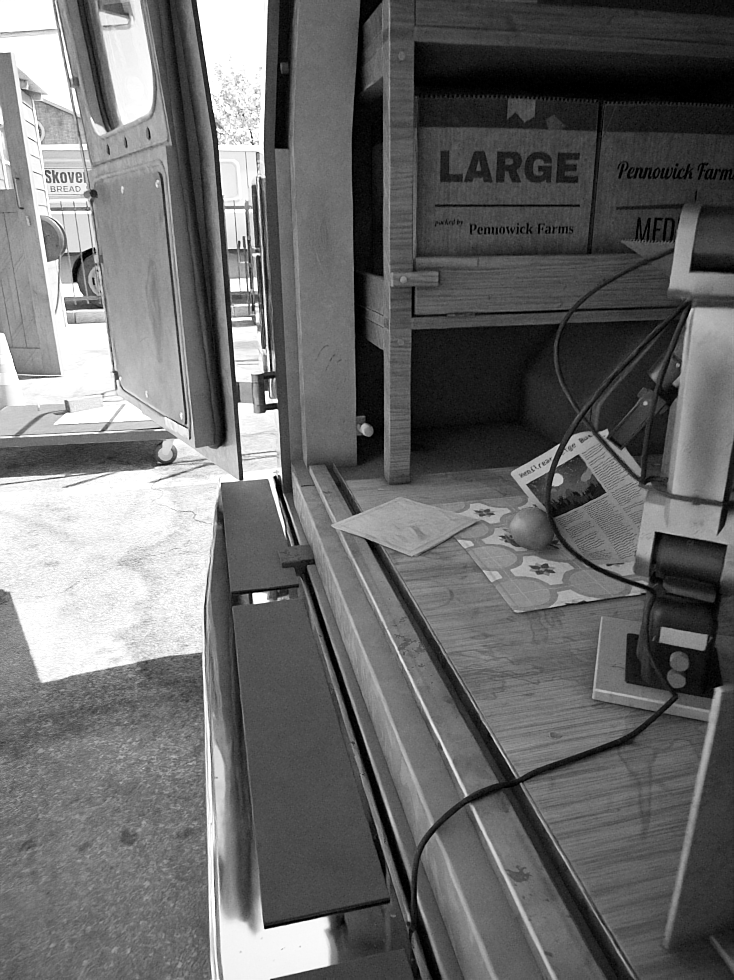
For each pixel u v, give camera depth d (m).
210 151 1.252
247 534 1.268
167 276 1.374
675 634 0.654
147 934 1.021
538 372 1.610
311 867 0.604
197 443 1.457
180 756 1.372
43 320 4.836
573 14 1.062
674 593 0.668
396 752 0.665
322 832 0.640
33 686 1.586
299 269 1.253
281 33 1.288
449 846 0.540
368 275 1.278
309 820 0.653
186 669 1.645
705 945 0.447
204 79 1.196
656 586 0.672
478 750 0.620
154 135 1.321
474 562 0.968
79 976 0.962
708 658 0.652
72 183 8.766
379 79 1.091
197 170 1.299
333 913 0.567
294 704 0.814
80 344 6.385
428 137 1.109
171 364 1.464
